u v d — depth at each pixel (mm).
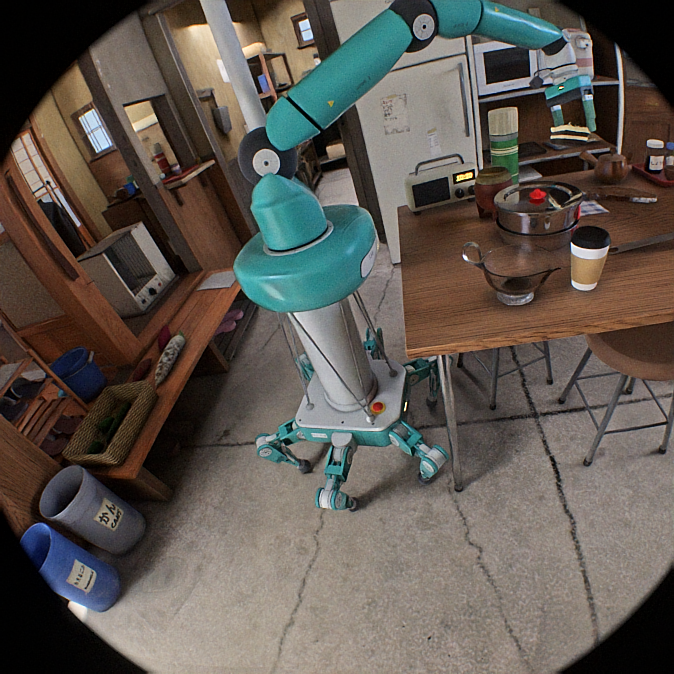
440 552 949
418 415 1333
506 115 866
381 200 1948
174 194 2125
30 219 1174
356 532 1058
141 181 1956
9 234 1216
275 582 996
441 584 884
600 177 897
